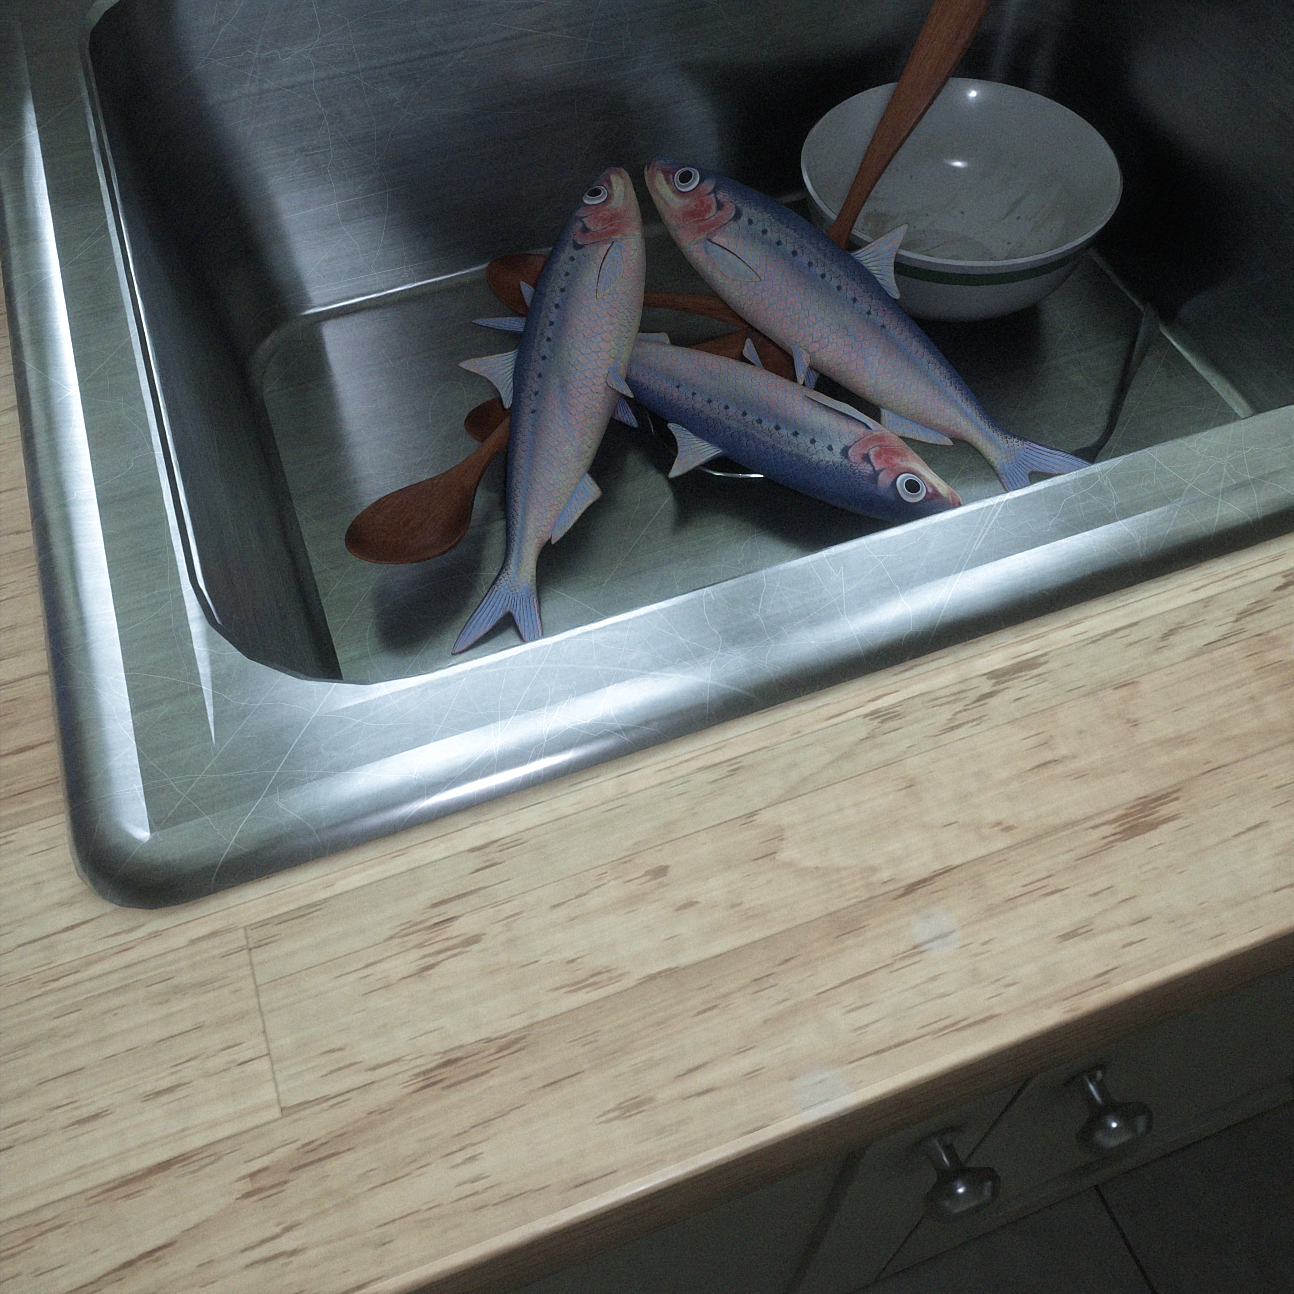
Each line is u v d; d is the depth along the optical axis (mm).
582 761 286
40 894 272
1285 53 517
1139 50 593
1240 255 567
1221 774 283
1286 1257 1045
